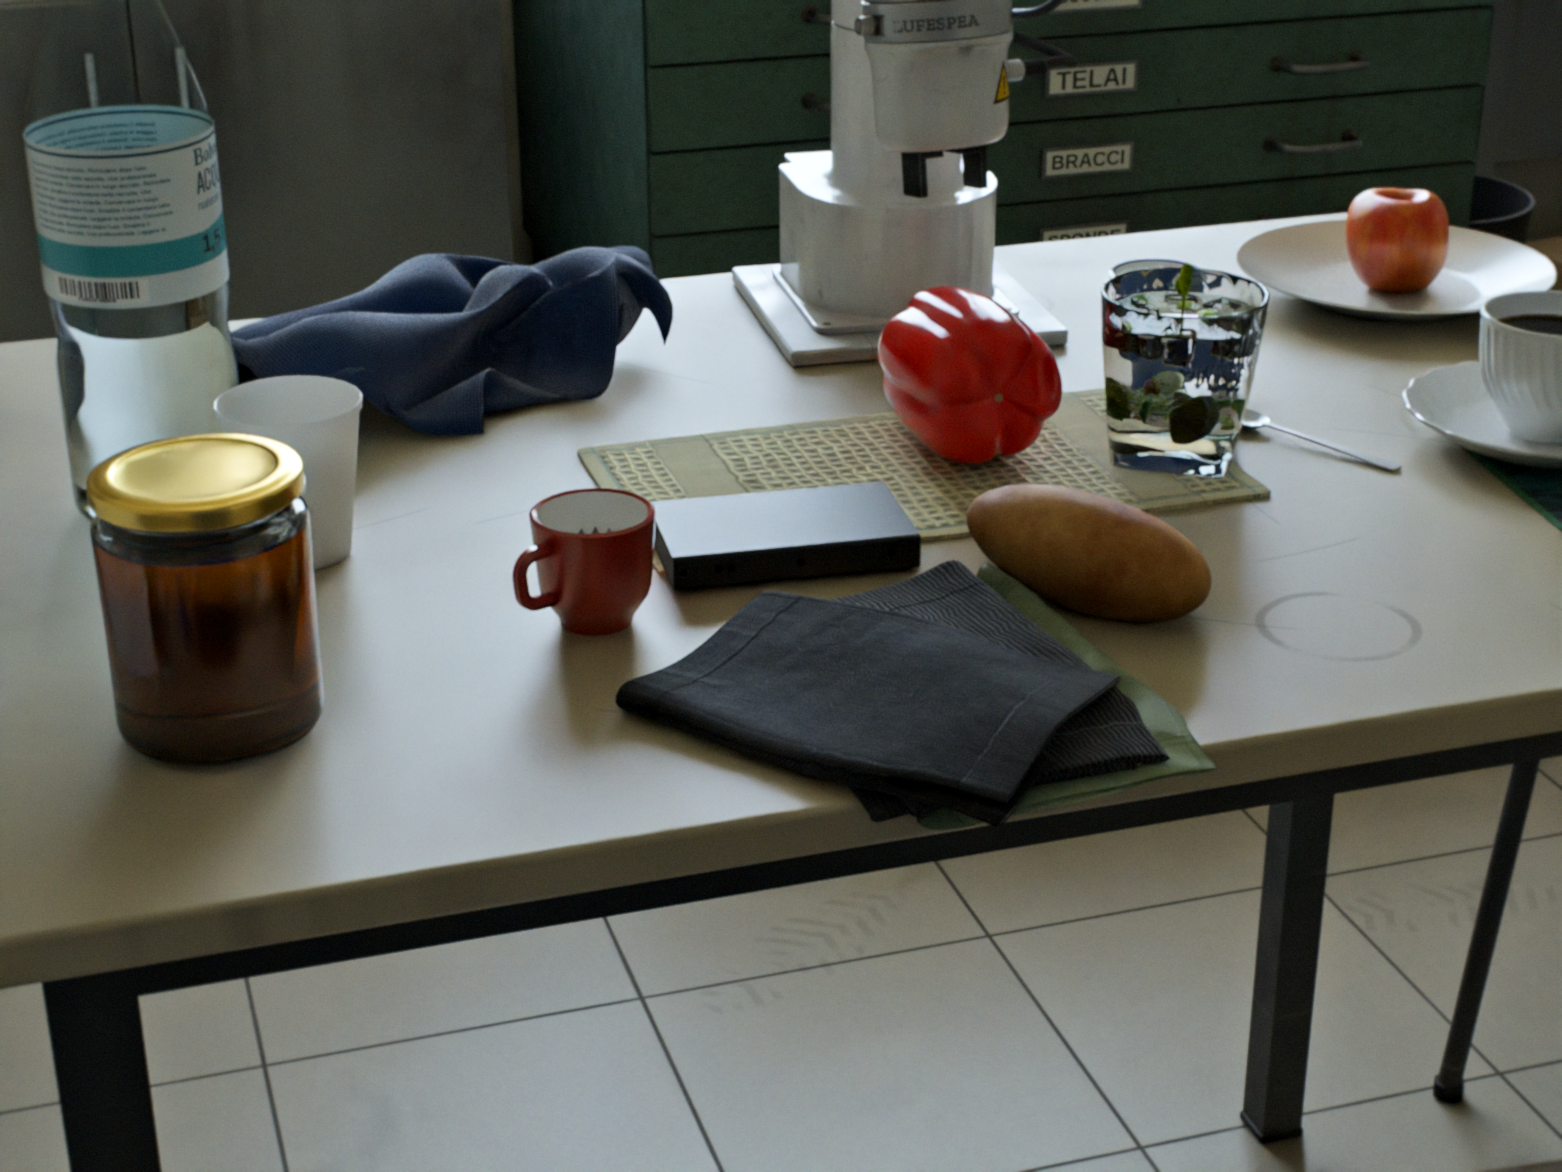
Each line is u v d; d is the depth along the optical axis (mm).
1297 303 1576
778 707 1046
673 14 2544
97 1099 986
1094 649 1099
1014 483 1294
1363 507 1270
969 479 1299
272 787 1006
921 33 1250
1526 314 1362
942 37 1249
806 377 1452
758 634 1108
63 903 925
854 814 994
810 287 1520
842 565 1185
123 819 982
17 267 2699
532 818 982
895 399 1326
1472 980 2000
